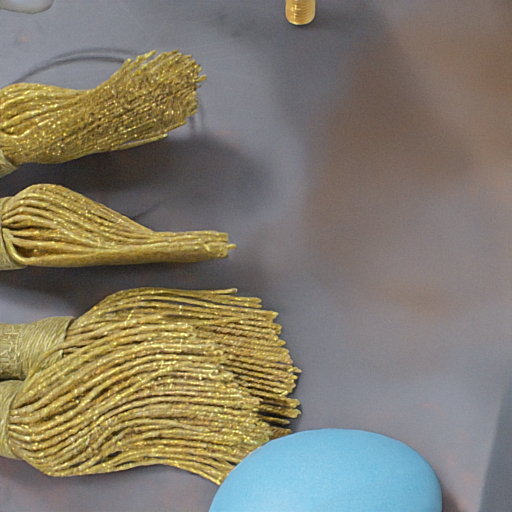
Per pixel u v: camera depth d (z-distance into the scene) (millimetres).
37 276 504
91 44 560
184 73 489
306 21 564
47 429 430
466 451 470
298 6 555
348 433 424
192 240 447
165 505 459
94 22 566
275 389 474
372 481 407
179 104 512
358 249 511
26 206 472
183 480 463
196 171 528
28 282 502
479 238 514
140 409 432
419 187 526
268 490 402
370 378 484
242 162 531
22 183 525
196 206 520
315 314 497
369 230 516
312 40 563
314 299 500
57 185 524
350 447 415
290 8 559
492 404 479
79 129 502
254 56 558
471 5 574
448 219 519
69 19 567
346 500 400
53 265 479
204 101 546
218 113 543
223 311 489
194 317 493
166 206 520
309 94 548
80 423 430
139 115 507
